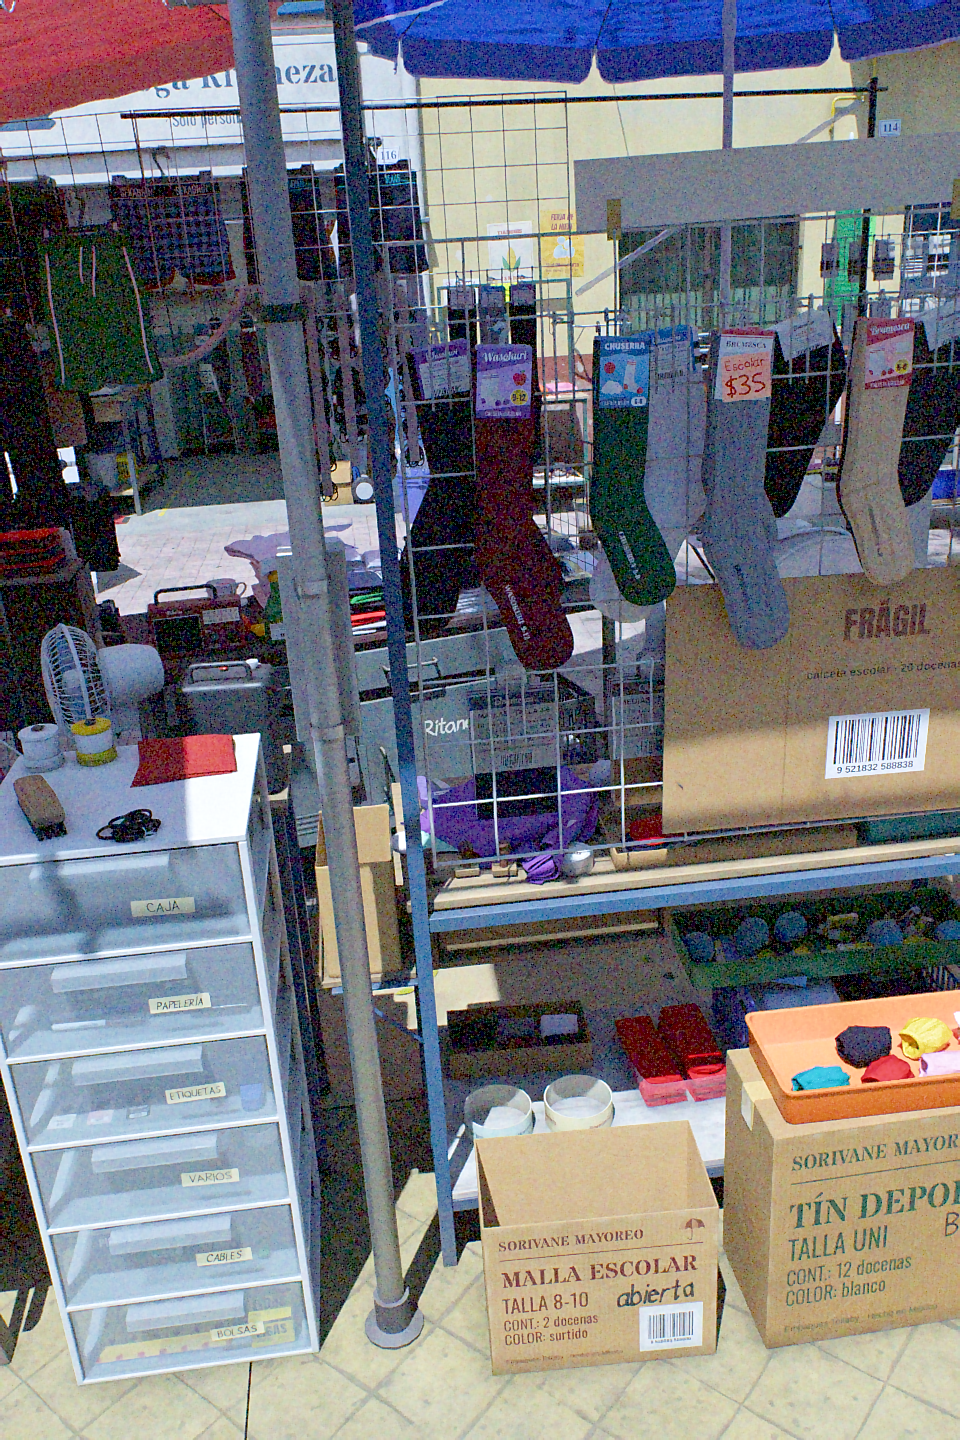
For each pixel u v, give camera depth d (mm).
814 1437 1776
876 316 4163
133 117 3500
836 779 1882
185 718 2043
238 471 10785
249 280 3767
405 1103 2536
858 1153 1800
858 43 3729
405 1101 2542
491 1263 1821
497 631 3254
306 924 2431
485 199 7876
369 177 3684
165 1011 1706
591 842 2038
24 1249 2214
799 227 8262
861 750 1869
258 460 11345
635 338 1561
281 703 3091
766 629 1712
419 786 2240
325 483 3996
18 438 3685
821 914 2411
